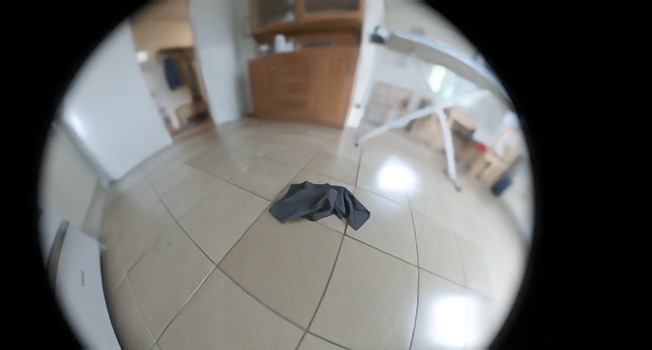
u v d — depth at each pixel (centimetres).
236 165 67.5
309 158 71.7
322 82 96.7
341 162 69.1
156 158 92.1
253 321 21.9
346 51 63.9
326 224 39.8
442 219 38.5
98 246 23.1
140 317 16.9
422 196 49.4
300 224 40.0
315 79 97.3
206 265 30.4
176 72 123.0
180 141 122.0
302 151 78.9
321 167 64.5
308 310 23.6
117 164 67.6
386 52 114.8
